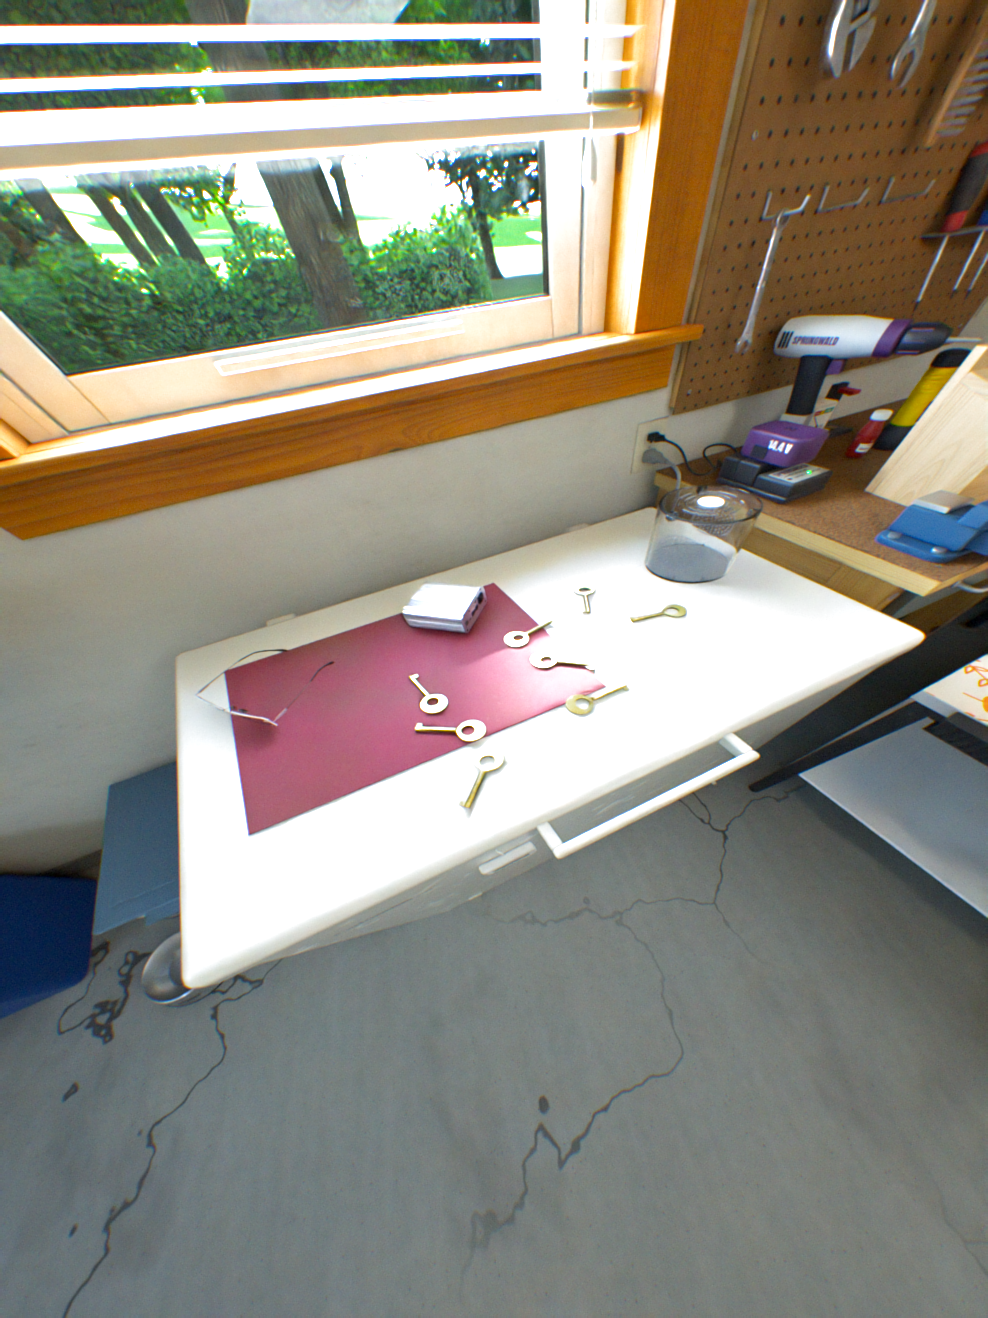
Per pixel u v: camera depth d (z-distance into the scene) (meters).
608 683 0.511
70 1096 0.848
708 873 1.028
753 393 0.768
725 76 0.417
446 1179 0.728
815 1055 0.793
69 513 0.484
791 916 0.950
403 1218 0.703
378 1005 0.906
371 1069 0.835
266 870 0.390
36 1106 0.842
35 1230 0.730
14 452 0.426
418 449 0.610
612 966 0.916
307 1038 0.878
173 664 0.738
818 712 1.321
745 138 0.460
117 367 0.456
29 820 0.917
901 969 0.869
